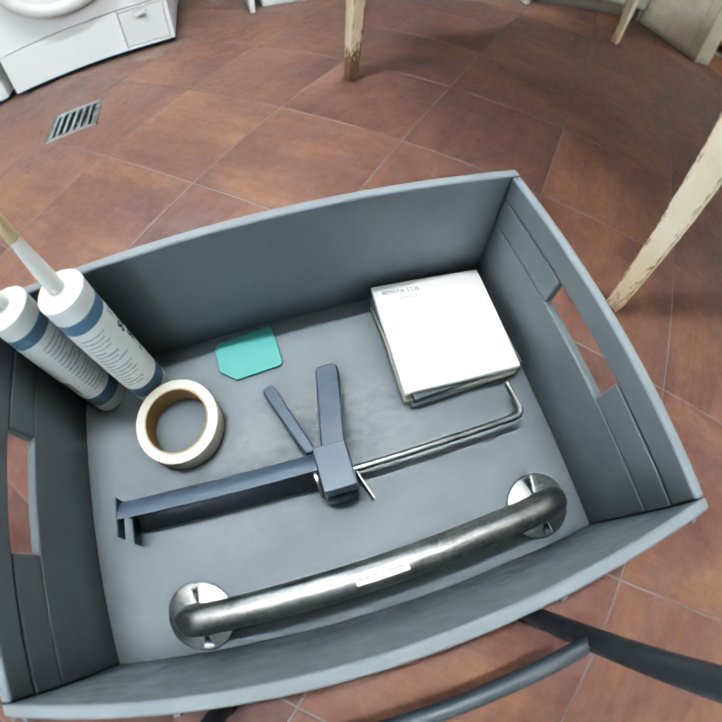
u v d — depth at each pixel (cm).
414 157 75.3
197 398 48.8
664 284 63.7
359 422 48.7
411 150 76.3
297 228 40.6
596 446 39.7
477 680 38.9
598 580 43.4
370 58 95.6
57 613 29.8
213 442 45.3
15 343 31.6
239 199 69.6
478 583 36.5
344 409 49.4
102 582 39.6
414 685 38.9
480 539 35.8
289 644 33.5
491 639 41.0
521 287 47.1
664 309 61.2
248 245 40.6
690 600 41.2
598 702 36.5
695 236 70.1
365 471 46.2
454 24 111.3
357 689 38.7
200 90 88.6
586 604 42.2
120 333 38.2
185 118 82.7
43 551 31.5
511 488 45.0
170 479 45.2
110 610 38.2
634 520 32.9
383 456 43.8
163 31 101.0
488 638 41.1
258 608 32.9
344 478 40.0
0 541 26.2
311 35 103.5
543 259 41.2
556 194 72.2
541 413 49.3
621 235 68.4
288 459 46.7
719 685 13.3
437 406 49.6
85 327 33.3
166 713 20.4
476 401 49.9
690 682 15.4
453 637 23.2
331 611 39.6
